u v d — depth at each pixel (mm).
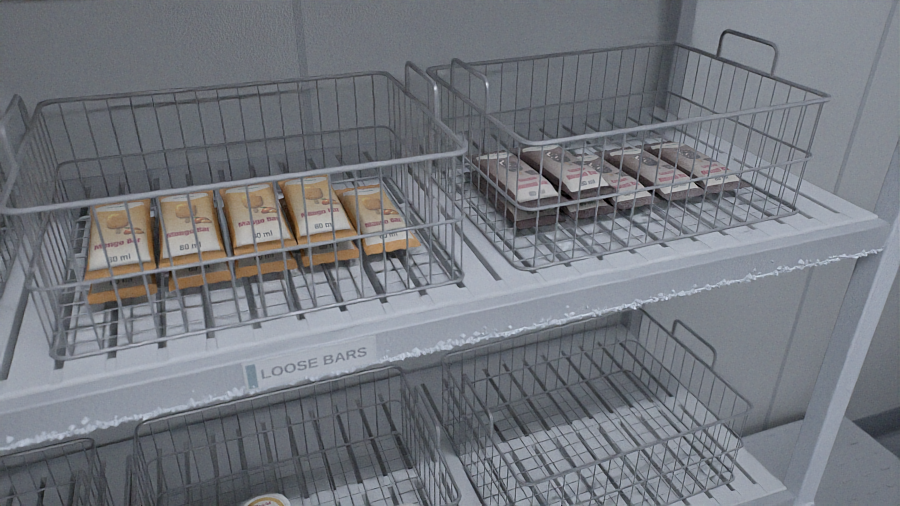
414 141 1112
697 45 1280
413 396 1083
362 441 1202
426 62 1113
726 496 1111
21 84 934
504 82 1177
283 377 661
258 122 1064
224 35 991
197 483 1122
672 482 1134
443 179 982
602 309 772
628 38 1222
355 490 1115
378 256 796
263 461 1167
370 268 775
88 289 725
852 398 2030
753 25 1303
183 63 989
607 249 812
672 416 1264
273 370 653
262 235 732
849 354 974
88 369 623
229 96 1032
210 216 758
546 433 1220
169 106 1009
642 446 996
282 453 1182
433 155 664
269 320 687
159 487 1144
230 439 1105
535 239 751
